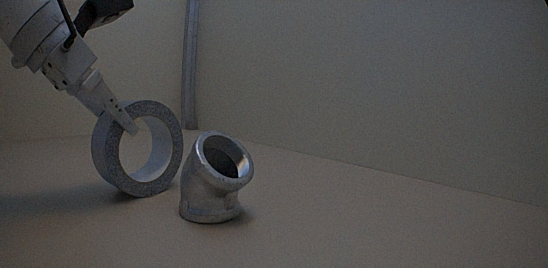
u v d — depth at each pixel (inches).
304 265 7.37
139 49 36.18
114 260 6.73
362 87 19.27
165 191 13.21
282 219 10.61
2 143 24.03
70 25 6.32
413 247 7.92
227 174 11.52
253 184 15.09
